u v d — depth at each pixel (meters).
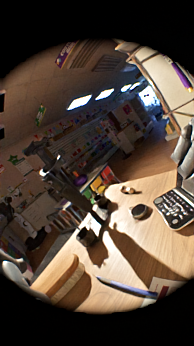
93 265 0.274
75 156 5.093
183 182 0.266
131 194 0.434
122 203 0.423
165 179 0.375
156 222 0.267
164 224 0.248
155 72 1.358
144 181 0.449
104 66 3.369
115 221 0.366
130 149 4.720
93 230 0.375
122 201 0.433
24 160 4.146
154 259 0.200
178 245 0.193
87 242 0.323
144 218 0.301
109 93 6.544
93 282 0.233
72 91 3.789
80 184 2.344
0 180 3.564
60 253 0.401
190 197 0.237
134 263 0.218
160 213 0.263
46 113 3.964
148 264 0.199
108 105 7.929
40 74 2.159
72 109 5.328
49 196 3.861
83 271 0.274
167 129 3.067
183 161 0.149
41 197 3.707
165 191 0.331
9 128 3.117
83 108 6.271
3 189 3.566
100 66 3.232
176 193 0.276
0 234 2.076
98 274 0.244
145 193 0.385
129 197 0.426
